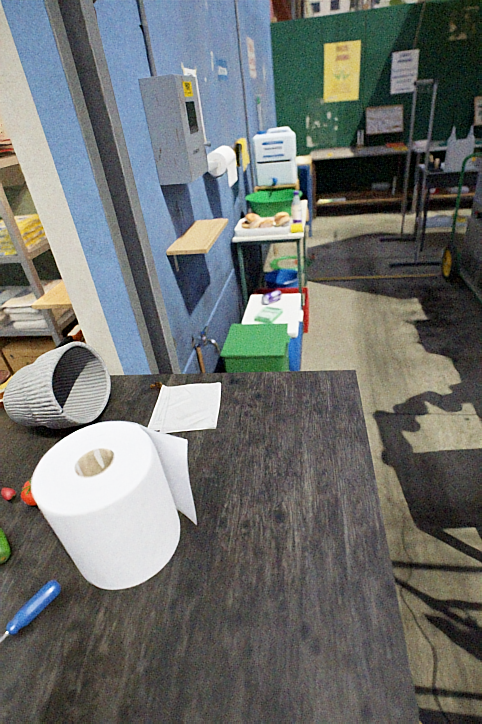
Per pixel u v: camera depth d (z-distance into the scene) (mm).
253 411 972
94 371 1049
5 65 918
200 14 1961
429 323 2807
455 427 1959
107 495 550
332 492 754
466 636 1218
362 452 828
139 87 1295
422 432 1955
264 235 2487
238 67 2875
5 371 1098
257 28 3773
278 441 880
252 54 3468
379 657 525
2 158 1742
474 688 1110
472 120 4960
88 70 943
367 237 4499
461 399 2122
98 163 1042
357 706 484
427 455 1832
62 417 880
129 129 1227
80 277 1206
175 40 1619
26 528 751
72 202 1080
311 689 504
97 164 1038
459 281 3325
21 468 885
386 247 4171
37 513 778
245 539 691
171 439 642
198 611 598
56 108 955
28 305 2021
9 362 2321
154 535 621
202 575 644
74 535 556
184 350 1717
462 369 2336
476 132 5023
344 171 5498
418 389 2228
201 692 512
